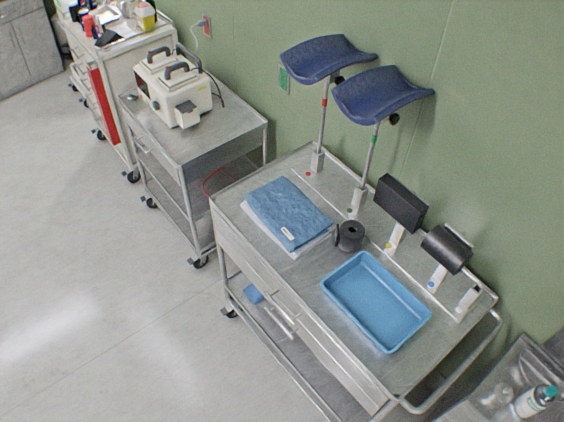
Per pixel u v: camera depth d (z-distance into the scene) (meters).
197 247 2.204
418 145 1.352
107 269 2.386
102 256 2.438
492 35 0.952
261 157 2.294
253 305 1.954
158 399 1.952
